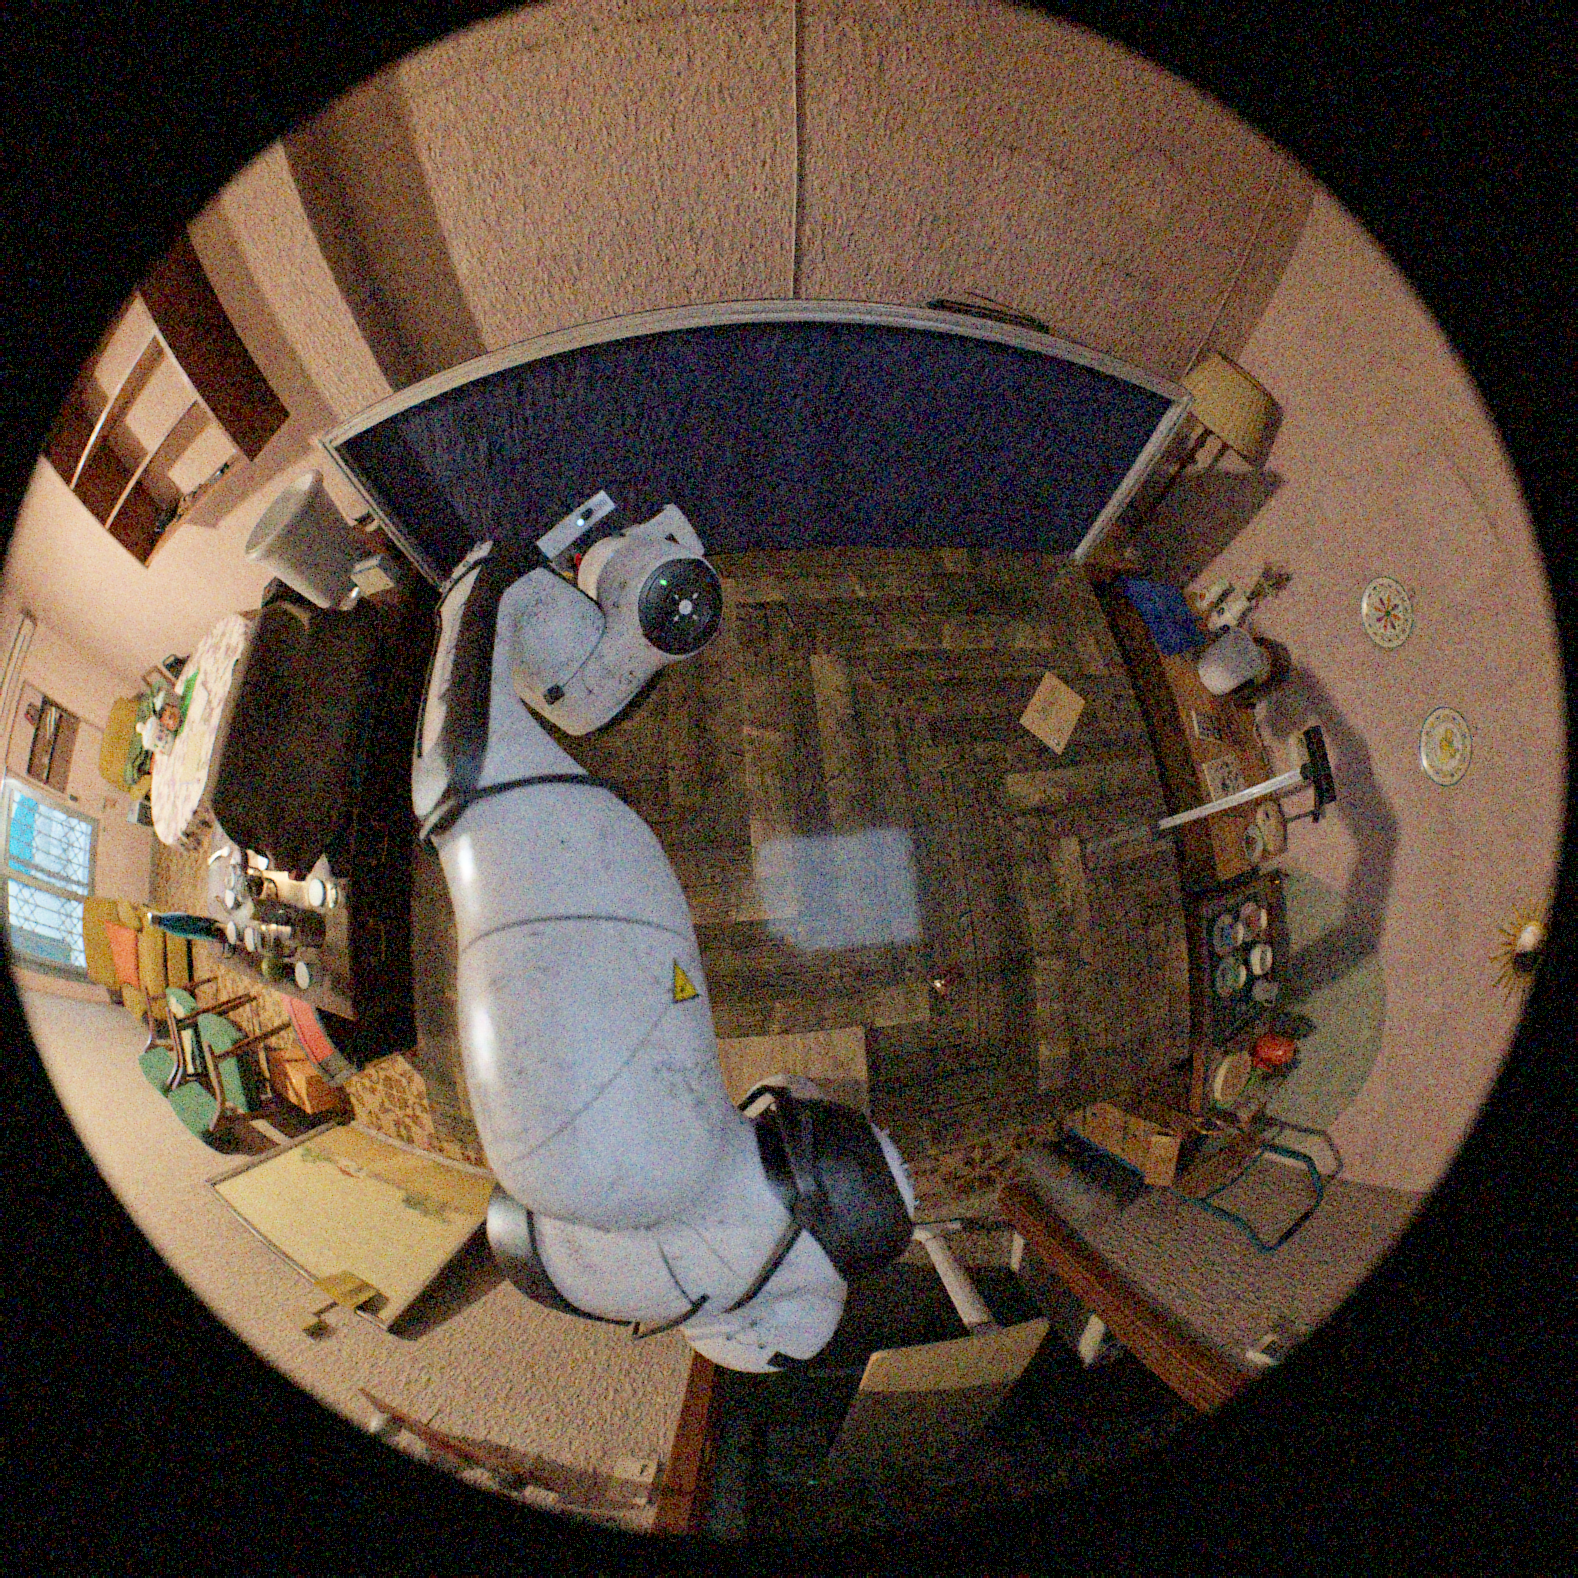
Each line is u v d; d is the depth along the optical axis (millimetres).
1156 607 1108
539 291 649
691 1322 117
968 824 826
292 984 585
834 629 958
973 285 704
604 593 332
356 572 831
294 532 653
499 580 253
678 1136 114
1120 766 859
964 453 765
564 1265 105
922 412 676
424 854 802
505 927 146
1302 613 750
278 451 706
